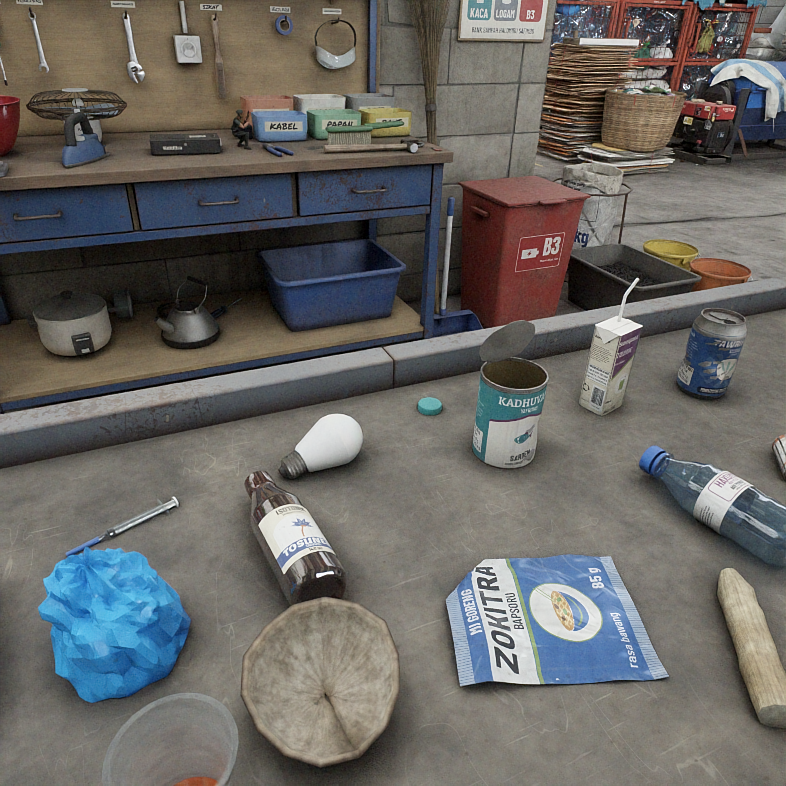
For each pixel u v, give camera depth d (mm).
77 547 589
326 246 2649
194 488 672
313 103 2342
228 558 588
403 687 480
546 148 6678
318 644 483
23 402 1985
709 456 748
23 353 2203
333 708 464
